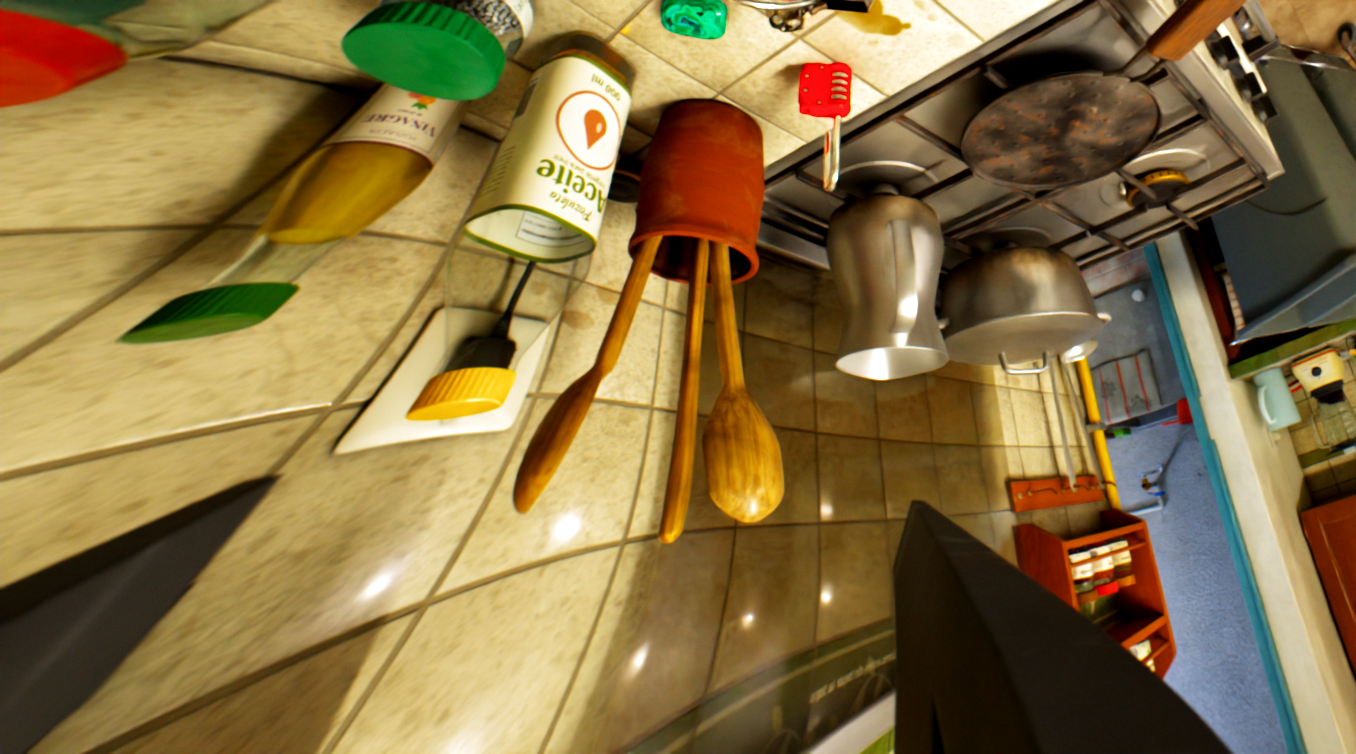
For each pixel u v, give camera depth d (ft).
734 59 1.632
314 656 1.086
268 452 1.114
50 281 1.073
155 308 1.106
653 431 1.614
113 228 1.121
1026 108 2.018
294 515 1.108
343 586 1.117
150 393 1.076
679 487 1.135
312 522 1.116
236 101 1.260
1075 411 3.761
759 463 1.033
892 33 1.685
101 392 1.057
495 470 1.288
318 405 1.162
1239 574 5.166
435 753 1.136
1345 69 6.548
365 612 1.123
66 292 1.076
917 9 1.646
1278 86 5.957
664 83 1.638
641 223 1.421
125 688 1.006
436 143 1.300
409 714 1.127
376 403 1.192
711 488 0.958
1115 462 8.819
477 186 1.537
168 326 0.984
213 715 1.033
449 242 1.418
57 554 1.006
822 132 1.925
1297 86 6.069
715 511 1.627
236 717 1.042
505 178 1.121
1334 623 5.358
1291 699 4.522
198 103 1.230
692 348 1.369
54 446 1.027
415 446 1.218
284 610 1.080
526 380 1.393
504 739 1.186
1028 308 2.481
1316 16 6.970
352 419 1.179
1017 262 2.654
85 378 1.055
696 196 1.480
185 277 1.133
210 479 1.078
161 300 1.112
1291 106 5.791
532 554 1.279
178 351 1.101
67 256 1.089
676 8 1.393
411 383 1.235
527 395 1.399
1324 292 5.652
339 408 1.177
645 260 1.380
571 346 1.547
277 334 1.163
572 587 1.305
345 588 1.117
